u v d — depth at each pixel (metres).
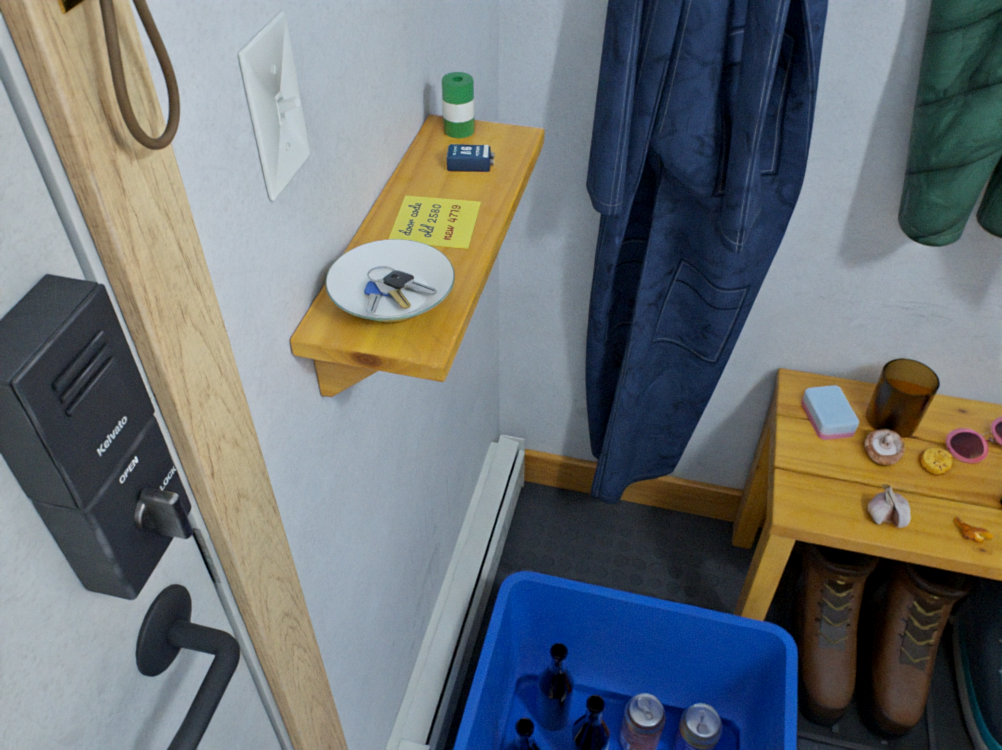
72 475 0.443
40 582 0.487
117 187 0.461
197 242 0.545
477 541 1.607
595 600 1.399
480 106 1.232
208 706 0.579
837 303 1.435
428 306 0.732
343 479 0.938
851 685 1.509
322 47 0.708
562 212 1.442
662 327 1.490
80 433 0.443
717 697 1.492
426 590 1.430
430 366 0.718
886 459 1.360
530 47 1.263
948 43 1.060
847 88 1.196
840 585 1.538
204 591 0.679
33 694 0.498
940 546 1.275
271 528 0.733
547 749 1.512
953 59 1.064
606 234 1.329
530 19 1.235
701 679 1.469
